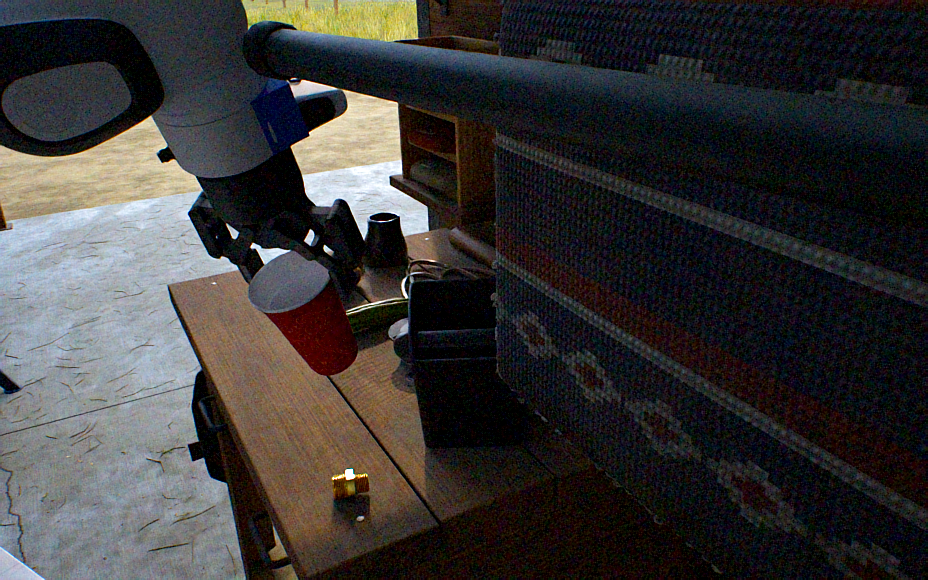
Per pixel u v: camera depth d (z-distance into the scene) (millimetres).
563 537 887
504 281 613
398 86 330
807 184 186
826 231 336
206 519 2052
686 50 392
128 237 4239
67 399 2649
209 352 1099
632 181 444
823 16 328
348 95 8613
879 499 340
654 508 494
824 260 340
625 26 432
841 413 348
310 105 545
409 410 942
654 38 412
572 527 889
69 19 429
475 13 1299
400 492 797
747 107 198
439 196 1304
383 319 1147
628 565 971
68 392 2693
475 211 1221
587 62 463
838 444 353
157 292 3505
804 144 183
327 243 649
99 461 2309
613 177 458
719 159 205
